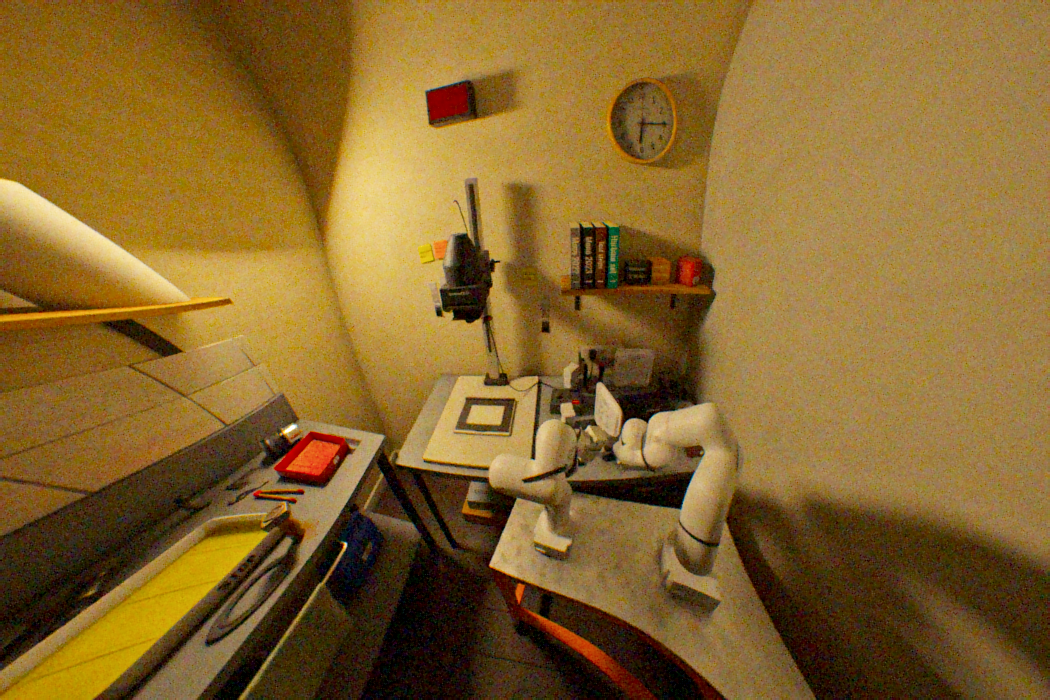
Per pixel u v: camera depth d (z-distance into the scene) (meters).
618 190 1.043
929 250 0.441
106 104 0.757
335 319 1.391
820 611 0.610
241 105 0.942
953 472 0.440
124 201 0.741
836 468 0.533
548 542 0.704
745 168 0.739
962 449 0.432
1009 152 0.416
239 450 0.864
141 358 0.735
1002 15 0.445
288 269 1.059
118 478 0.727
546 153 1.014
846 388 0.508
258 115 0.978
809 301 0.561
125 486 0.726
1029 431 0.404
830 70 0.567
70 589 0.694
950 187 0.437
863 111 0.514
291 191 1.065
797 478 0.599
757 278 0.721
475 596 1.149
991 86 0.434
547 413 1.214
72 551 0.704
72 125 0.724
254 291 0.922
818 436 0.553
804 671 0.677
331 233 1.242
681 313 1.234
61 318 0.593
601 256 0.987
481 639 1.011
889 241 0.467
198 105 0.862
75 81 0.741
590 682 0.910
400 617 1.089
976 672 0.479
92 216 0.714
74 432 0.691
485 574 1.246
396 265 1.289
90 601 0.648
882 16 0.528
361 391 1.612
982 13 0.455
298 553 0.617
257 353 0.927
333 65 0.924
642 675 0.920
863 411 0.492
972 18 0.460
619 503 0.855
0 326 0.568
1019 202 0.407
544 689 0.905
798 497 0.601
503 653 0.975
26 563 0.680
